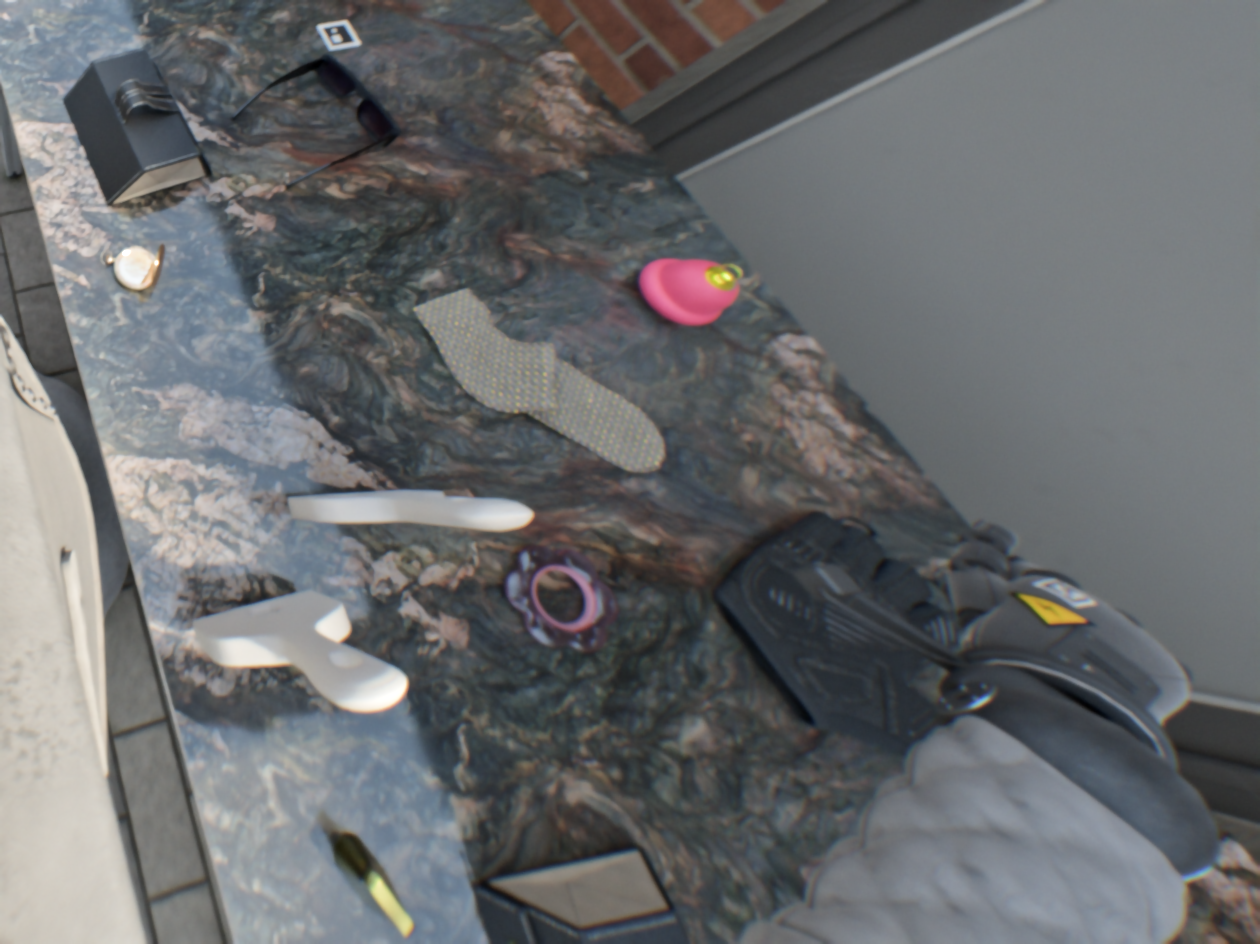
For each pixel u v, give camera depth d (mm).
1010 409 810
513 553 535
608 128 749
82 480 422
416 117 755
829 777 467
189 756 470
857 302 935
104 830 103
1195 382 677
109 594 994
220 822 453
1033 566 397
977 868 251
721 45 928
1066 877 247
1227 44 621
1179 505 703
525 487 560
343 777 465
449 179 713
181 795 1002
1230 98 625
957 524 549
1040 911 239
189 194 701
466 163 724
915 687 493
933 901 246
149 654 1091
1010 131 763
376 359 614
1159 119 665
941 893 247
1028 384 791
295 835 450
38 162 720
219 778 464
